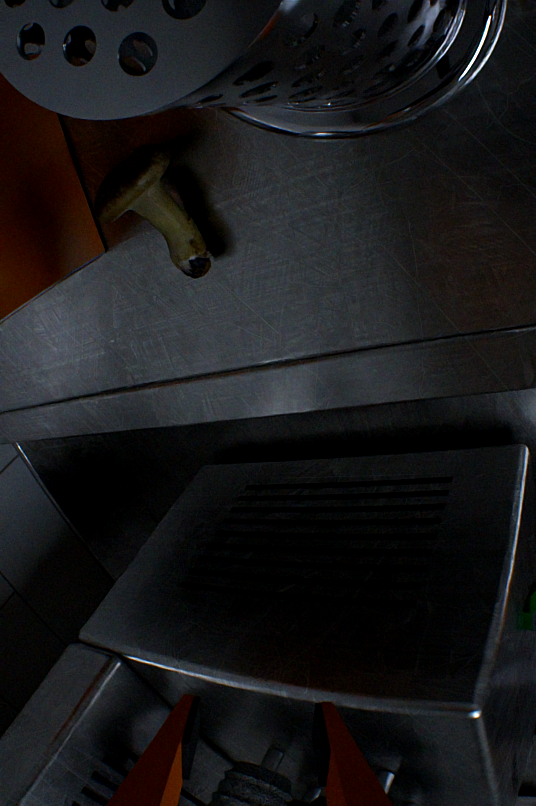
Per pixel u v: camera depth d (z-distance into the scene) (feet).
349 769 0.389
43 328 1.003
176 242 0.706
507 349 0.662
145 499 2.169
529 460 1.246
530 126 0.493
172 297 0.834
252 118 0.542
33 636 1.672
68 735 1.011
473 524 1.120
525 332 0.639
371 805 0.329
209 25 0.215
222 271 0.771
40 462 1.789
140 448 1.984
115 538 2.033
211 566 1.344
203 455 1.859
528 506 1.190
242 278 0.764
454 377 0.718
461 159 0.551
